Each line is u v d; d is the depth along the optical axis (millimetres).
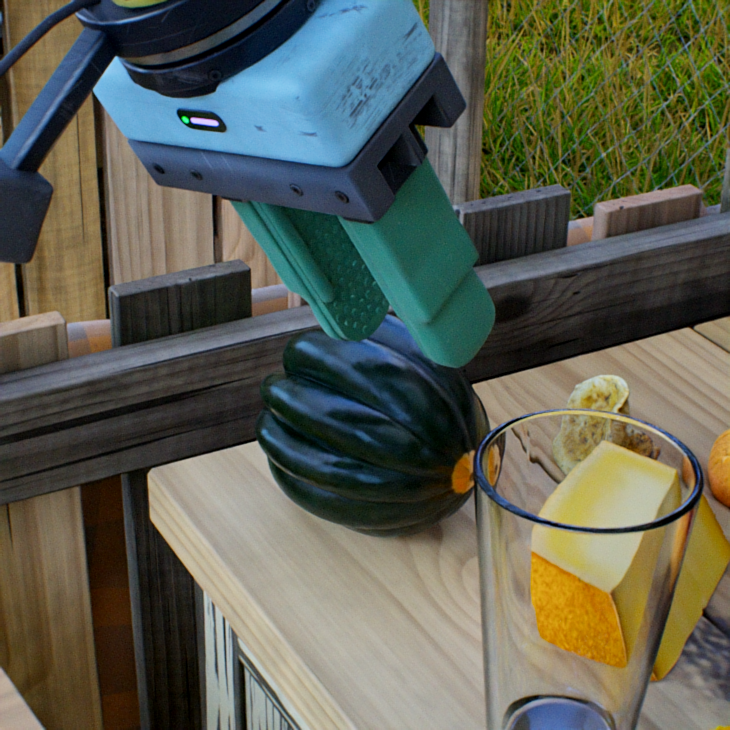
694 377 962
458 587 766
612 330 1029
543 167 3486
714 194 3356
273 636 735
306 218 490
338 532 807
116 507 983
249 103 406
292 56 399
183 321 896
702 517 778
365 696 693
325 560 784
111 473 879
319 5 411
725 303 1073
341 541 799
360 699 691
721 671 711
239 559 784
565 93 3805
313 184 423
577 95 4071
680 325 1060
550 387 947
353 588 764
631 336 1040
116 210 1751
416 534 806
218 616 880
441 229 465
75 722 988
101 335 944
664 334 1013
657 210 1045
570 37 4515
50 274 1744
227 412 901
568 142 3522
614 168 3358
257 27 399
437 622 741
